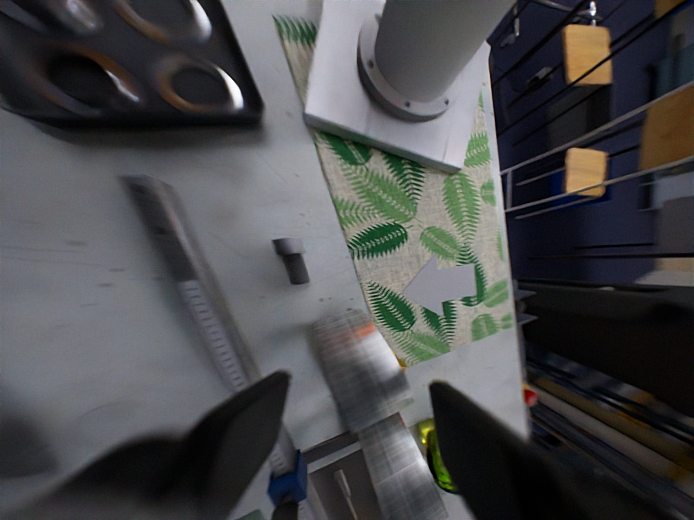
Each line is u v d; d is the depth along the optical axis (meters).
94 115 0.110
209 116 0.127
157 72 0.127
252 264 0.164
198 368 0.162
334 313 0.193
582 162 0.884
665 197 1.762
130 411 0.151
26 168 0.119
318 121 0.155
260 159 0.156
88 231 0.131
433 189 0.208
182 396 0.161
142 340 0.148
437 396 0.057
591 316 0.857
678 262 2.359
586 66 0.812
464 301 0.243
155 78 0.127
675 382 0.675
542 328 1.071
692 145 0.564
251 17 0.142
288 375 0.065
